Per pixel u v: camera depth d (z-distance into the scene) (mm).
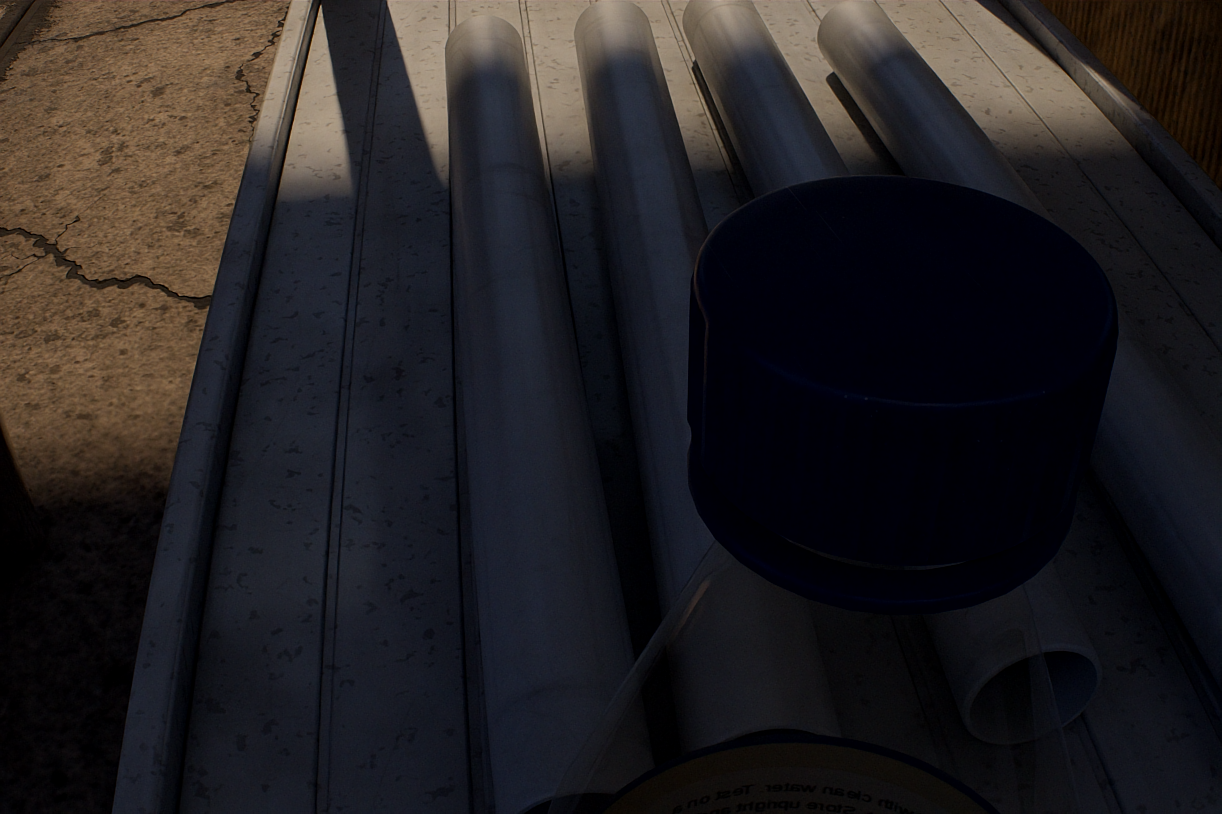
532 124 546
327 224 539
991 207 110
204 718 339
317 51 684
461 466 422
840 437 92
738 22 609
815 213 109
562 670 306
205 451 408
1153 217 543
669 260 444
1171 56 667
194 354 618
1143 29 695
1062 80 652
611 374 457
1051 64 668
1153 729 331
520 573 332
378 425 436
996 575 102
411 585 379
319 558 387
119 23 968
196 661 355
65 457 558
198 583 372
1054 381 91
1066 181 566
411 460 422
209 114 826
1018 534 98
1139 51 703
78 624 480
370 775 326
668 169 496
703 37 618
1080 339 95
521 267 442
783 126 523
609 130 529
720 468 103
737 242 105
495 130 522
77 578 499
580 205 548
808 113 538
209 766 326
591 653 311
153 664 338
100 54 920
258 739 334
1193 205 545
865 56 591
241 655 357
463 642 363
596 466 380
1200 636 335
